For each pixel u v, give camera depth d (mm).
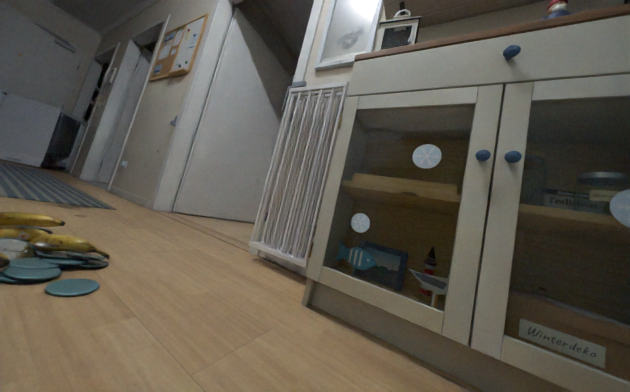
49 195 1219
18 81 3145
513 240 418
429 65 572
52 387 236
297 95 1040
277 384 317
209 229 1436
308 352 409
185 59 1945
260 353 373
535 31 474
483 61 511
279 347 402
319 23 1221
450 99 529
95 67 3779
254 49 2274
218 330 407
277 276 821
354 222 586
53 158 3170
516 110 460
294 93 1022
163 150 1798
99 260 568
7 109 2611
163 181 1688
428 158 531
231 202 2310
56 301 373
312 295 640
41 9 3250
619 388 325
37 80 3290
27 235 570
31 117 2701
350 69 1047
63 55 3475
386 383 378
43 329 308
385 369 417
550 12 529
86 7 3244
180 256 767
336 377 362
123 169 2115
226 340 384
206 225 1595
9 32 3022
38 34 3236
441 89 544
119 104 2910
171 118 1854
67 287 408
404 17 781
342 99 867
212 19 1848
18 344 276
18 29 3081
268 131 2650
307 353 406
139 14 3007
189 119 1791
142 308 415
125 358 295
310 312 583
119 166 2180
